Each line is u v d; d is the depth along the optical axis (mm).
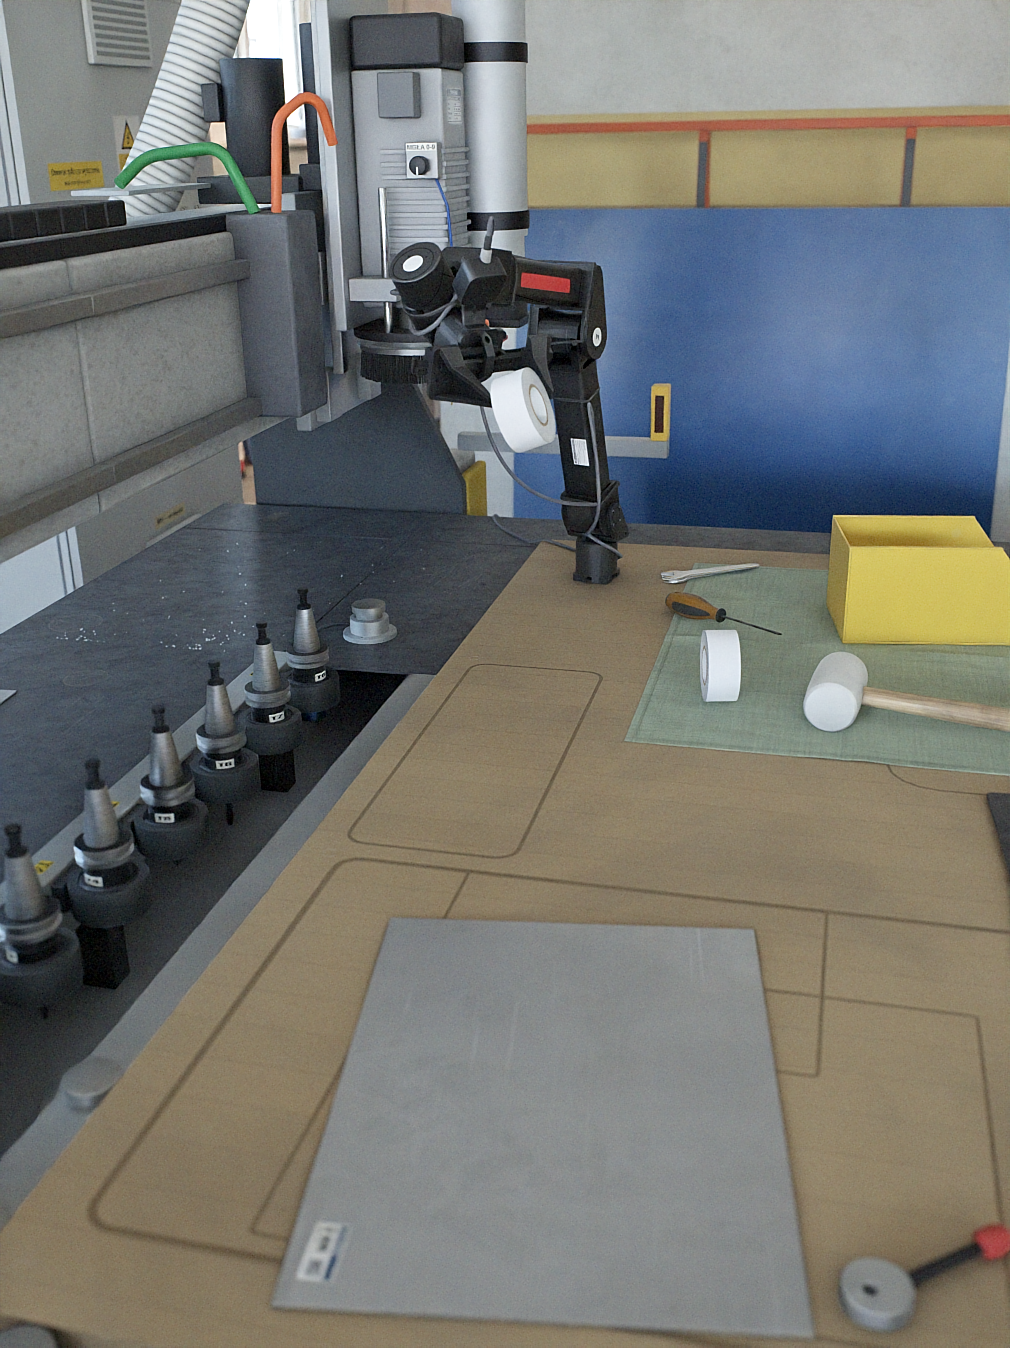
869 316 4044
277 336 1738
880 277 4011
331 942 1099
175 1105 917
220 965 1071
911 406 4077
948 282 3968
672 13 4390
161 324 1545
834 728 1451
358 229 1846
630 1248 789
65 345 1360
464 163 1862
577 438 1835
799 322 4097
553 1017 996
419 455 2382
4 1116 1147
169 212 1927
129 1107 916
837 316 4066
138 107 2858
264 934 1112
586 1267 777
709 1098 910
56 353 1345
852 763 1389
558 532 2254
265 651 1465
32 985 1051
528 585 1950
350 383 2021
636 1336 735
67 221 1536
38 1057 1220
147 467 1498
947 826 1262
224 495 3395
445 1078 934
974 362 4004
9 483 1285
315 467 2439
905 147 3919
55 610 1927
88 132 2682
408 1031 983
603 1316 744
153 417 1543
